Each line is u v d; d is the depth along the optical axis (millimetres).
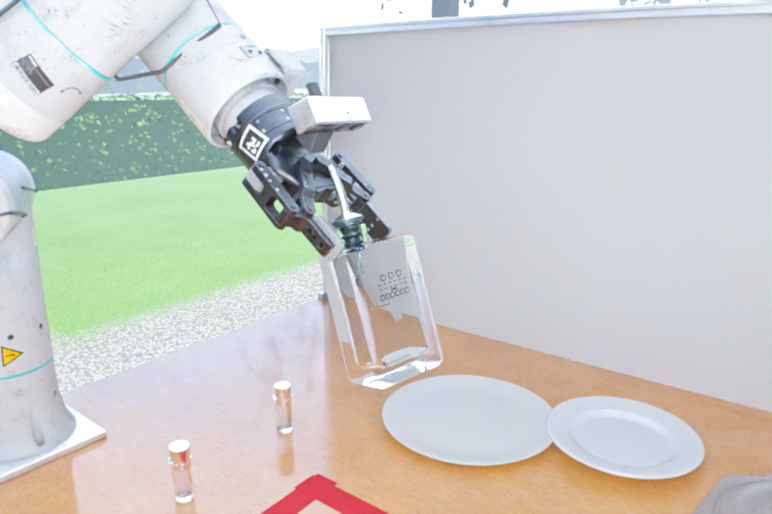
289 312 1463
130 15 500
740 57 934
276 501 783
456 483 824
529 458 882
